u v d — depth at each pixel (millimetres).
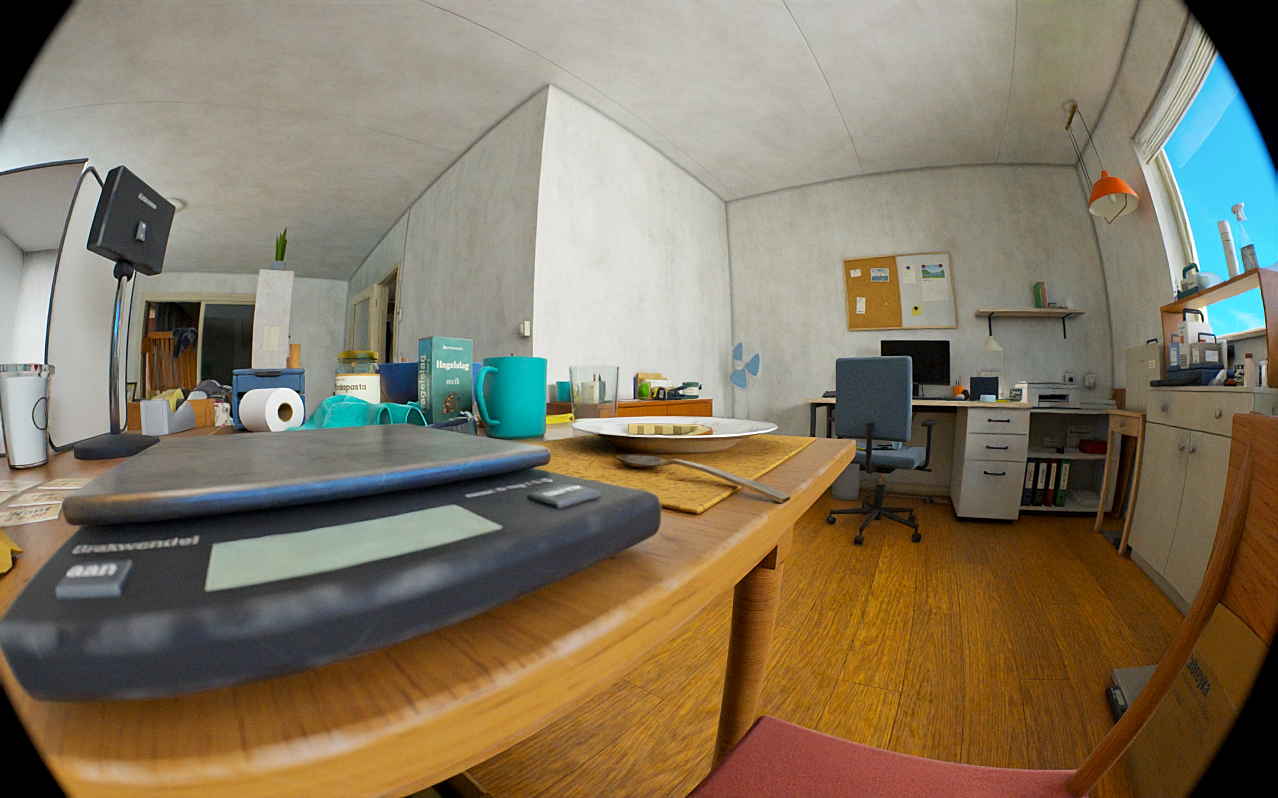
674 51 1522
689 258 2908
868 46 1208
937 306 2312
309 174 2158
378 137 1987
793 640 1046
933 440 2389
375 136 1965
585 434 497
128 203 137
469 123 2069
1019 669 571
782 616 1199
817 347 2983
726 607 1302
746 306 3375
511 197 1975
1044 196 1563
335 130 1755
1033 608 798
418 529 91
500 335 2030
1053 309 1567
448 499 121
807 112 1919
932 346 2254
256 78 982
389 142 2081
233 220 2365
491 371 429
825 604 1235
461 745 55
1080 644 502
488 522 101
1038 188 1583
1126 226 877
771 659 966
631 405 1788
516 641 79
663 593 109
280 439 164
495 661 70
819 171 2642
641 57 1580
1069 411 1404
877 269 2595
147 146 836
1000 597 951
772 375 3252
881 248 2563
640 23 1319
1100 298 1369
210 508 66
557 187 1897
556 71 1671
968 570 1226
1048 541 1214
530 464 164
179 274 2894
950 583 1170
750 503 191
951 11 742
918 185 2276
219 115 1072
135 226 161
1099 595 642
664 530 157
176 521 60
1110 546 884
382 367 605
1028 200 1671
